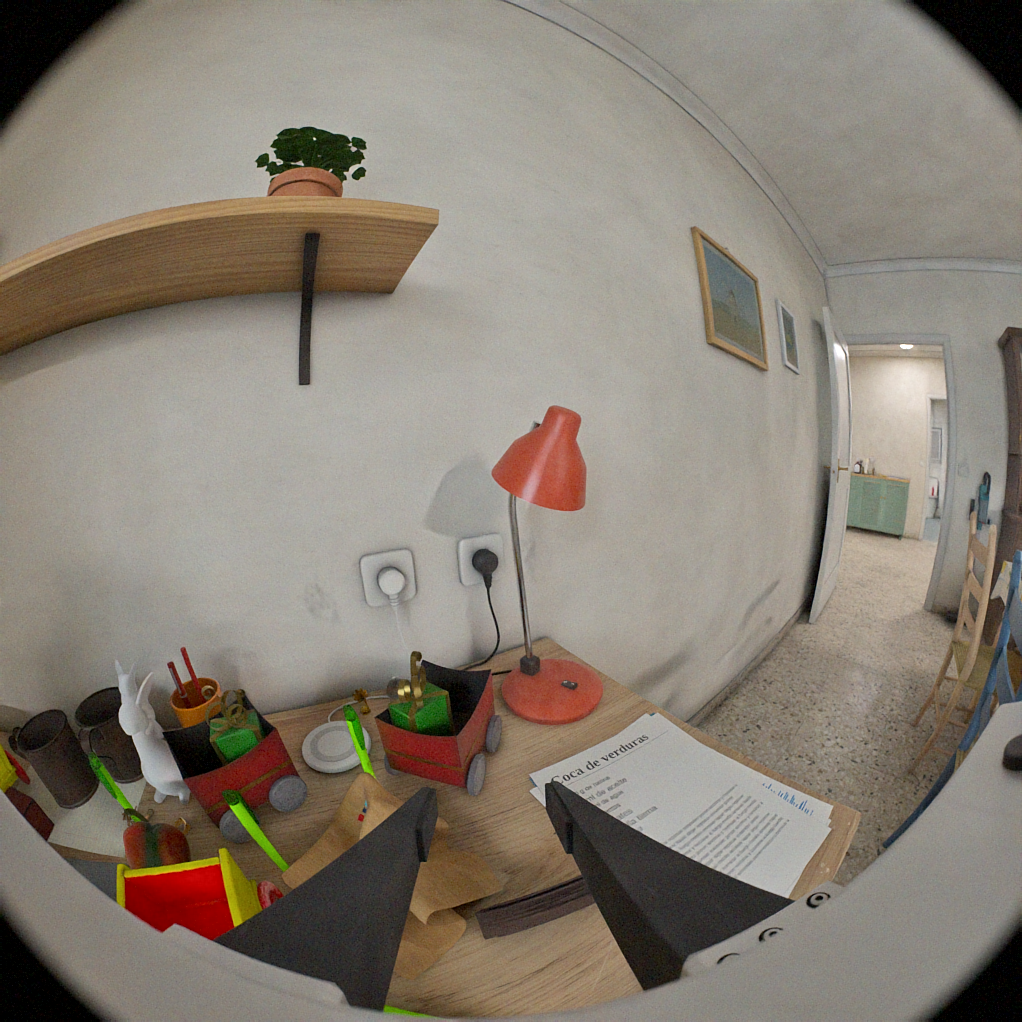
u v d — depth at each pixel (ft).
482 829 0.962
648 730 1.391
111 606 0.985
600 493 2.451
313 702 1.613
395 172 1.363
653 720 1.450
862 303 5.590
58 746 0.447
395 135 1.283
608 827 0.210
